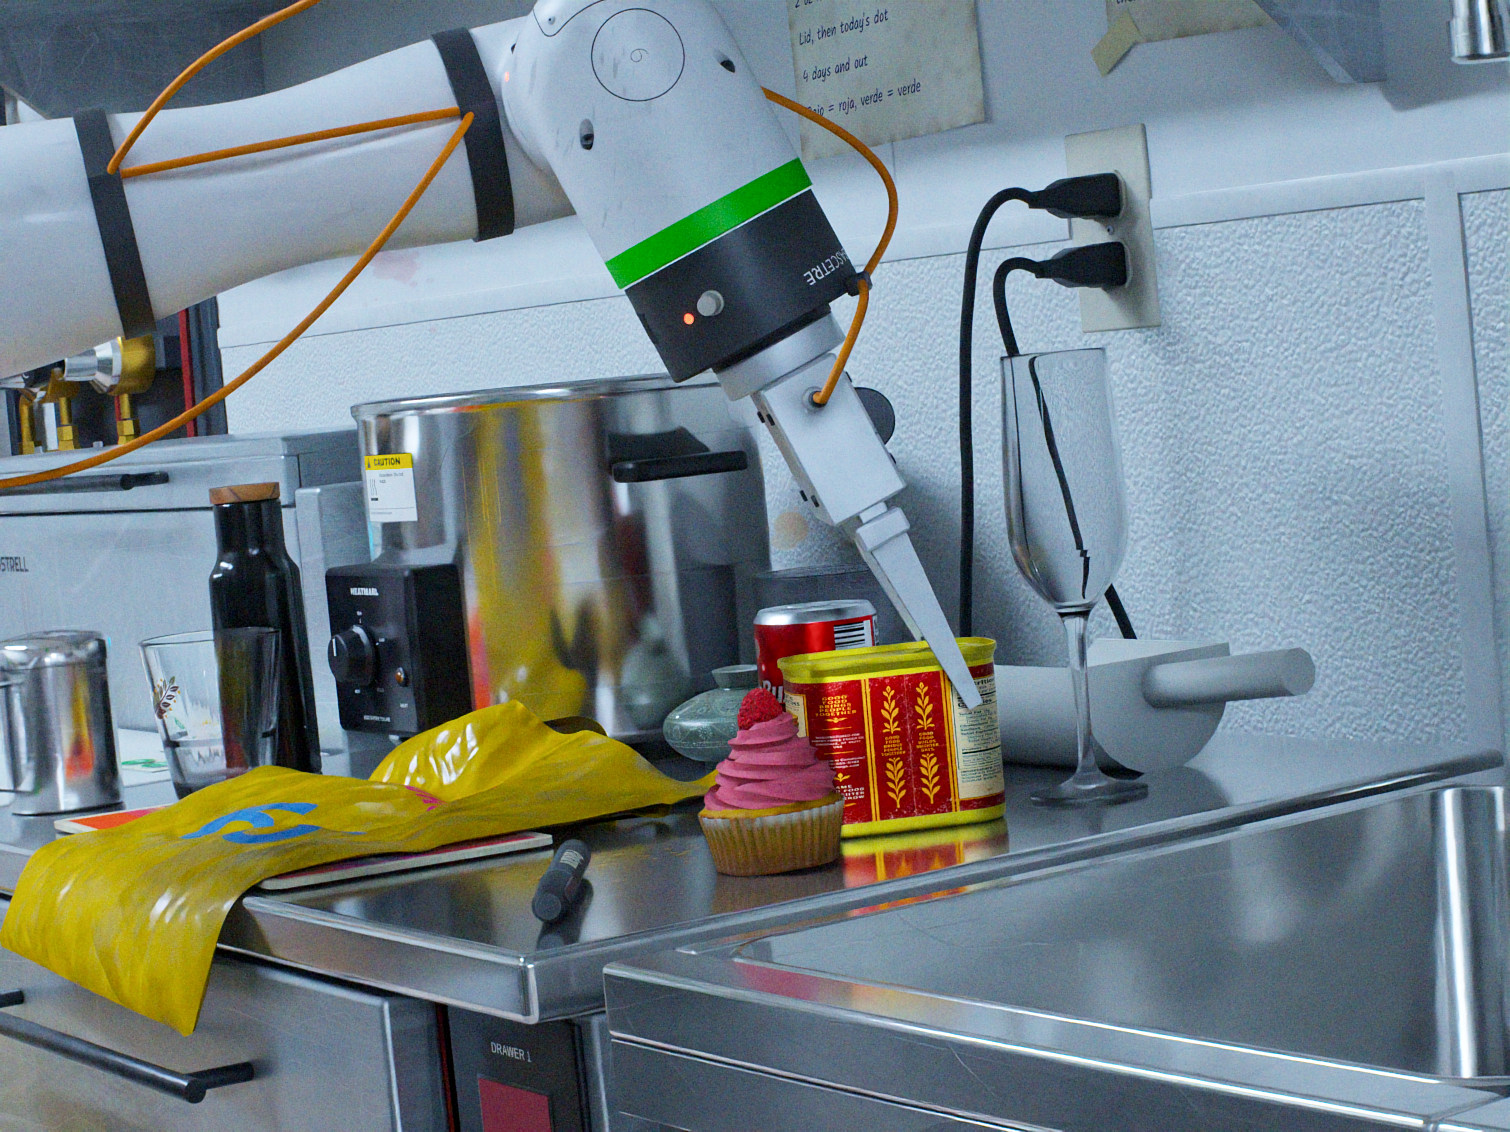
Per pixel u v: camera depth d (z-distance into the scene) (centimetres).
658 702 187.8
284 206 158.3
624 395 186.5
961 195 194.9
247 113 159.1
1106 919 137.8
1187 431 180.4
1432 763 158.1
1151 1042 102.6
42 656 187.2
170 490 225.3
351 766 199.4
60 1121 174.0
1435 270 163.0
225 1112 155.0
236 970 151.8
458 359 247.4
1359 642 170.9
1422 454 165.6
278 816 167.9
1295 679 155.9
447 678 187.4
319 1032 145.0
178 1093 148.3
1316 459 172.1
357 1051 142.0
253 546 194.7
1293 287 172.1
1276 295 173.2
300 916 145.4
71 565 243.1
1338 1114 92.2
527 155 157.9
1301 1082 95.1
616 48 146.7
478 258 243.5
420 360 252.4
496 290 241.2
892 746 151.7
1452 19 121.0
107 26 262.1
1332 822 145.3
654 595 187.6
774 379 150.4
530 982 128.9
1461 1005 149.4
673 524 188.2
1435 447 164.7
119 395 287.0
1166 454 182.0
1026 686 165.3
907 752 151.8
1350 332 168.9
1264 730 177.8
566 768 168.5
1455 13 120.7
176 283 158.3
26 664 187.3
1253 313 174.9
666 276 148.8
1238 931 142.1
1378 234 166.4
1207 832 149.1
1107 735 162.9
